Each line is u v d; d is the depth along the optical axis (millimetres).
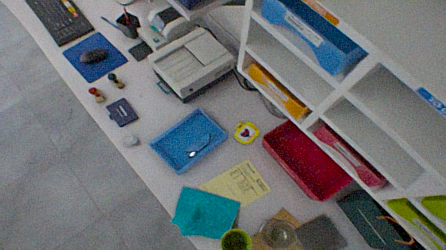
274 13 413
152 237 1693
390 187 510
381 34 312
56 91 2043
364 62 333
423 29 317
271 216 911
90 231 1692
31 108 1986
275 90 581
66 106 2000
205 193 926
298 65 529
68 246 1653
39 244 1651
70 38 1133
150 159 970
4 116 1957
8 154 1853
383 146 473
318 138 576
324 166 974
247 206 921
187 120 1022
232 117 1040
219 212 905
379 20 320
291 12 387
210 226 875
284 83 523
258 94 1080
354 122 488
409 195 442
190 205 912
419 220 478
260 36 550
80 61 1107
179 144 987
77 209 1737
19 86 2051
